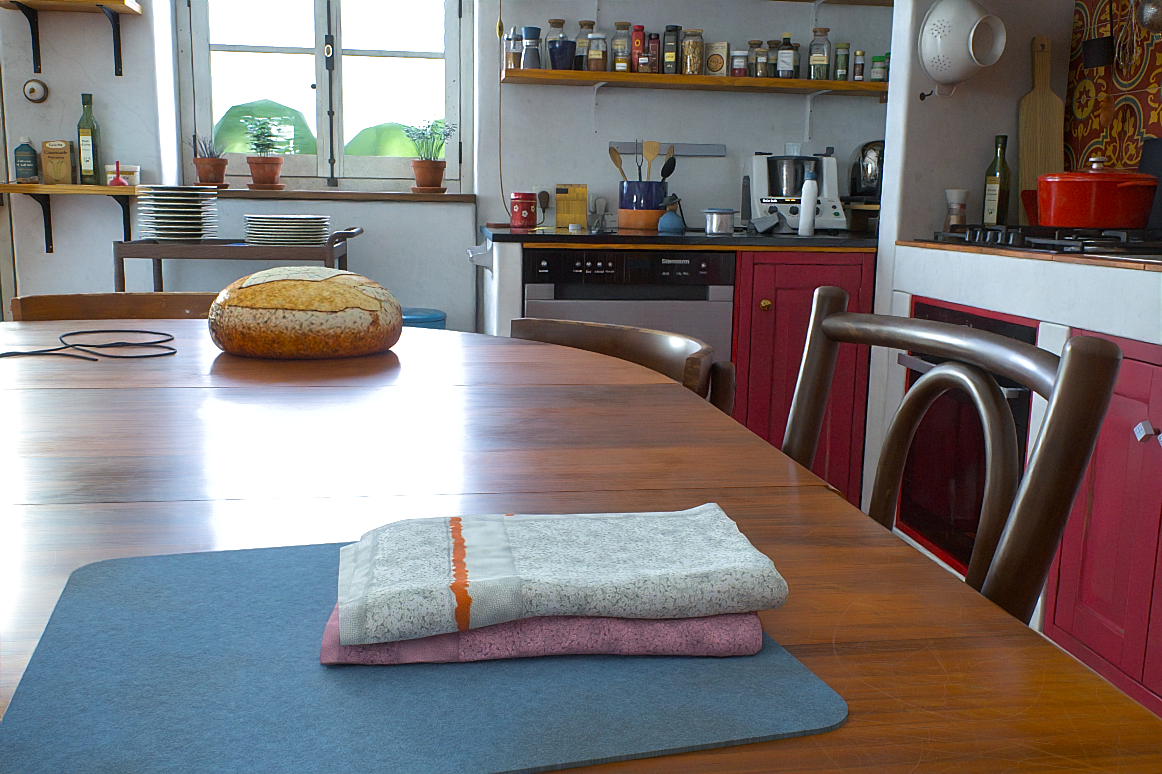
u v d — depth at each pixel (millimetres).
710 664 477
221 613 524
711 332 3085
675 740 409
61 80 3548
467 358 1390
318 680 454
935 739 419
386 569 513
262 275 1388
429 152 3845
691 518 598
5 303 3649
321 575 579
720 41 3886
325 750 397
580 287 3046
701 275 3051
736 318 3088
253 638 496
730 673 468
